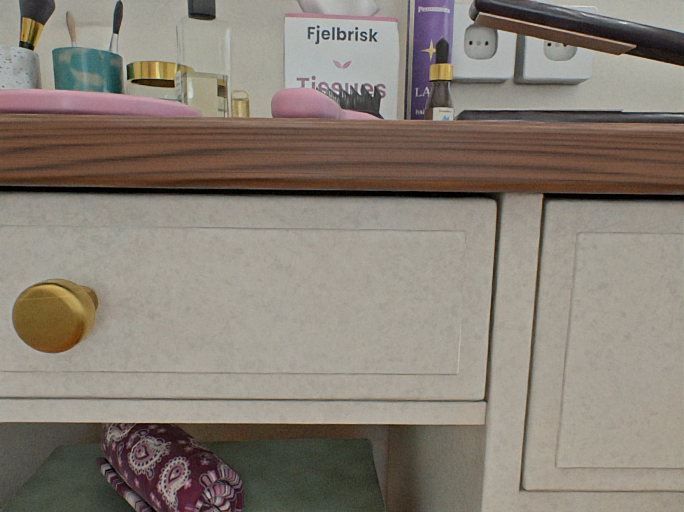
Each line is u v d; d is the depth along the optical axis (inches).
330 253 9.19
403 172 8.04
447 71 19.24
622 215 9.20
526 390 9.80
